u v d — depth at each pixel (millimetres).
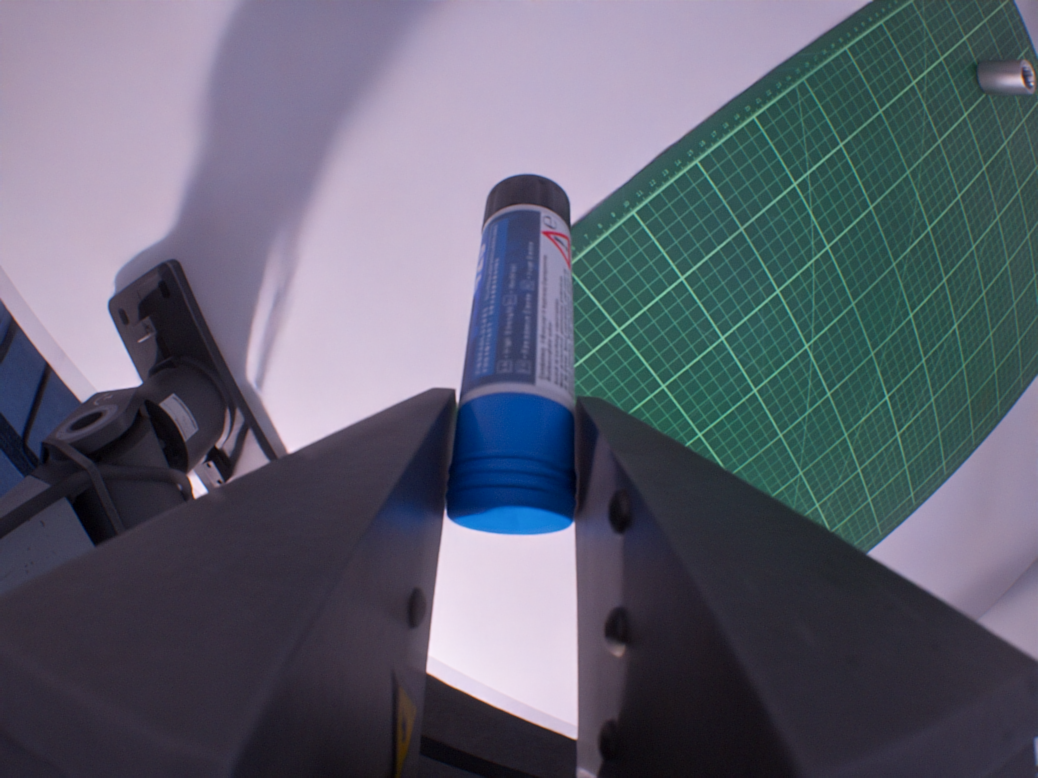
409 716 53
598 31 204
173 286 239
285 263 250
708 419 302
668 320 273
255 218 238
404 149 229
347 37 199
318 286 257
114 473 147
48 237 222
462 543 340
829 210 244
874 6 181
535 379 90
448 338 275
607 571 60
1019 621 454
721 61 210
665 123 227
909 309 273
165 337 252
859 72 204
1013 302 272
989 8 159
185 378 244
